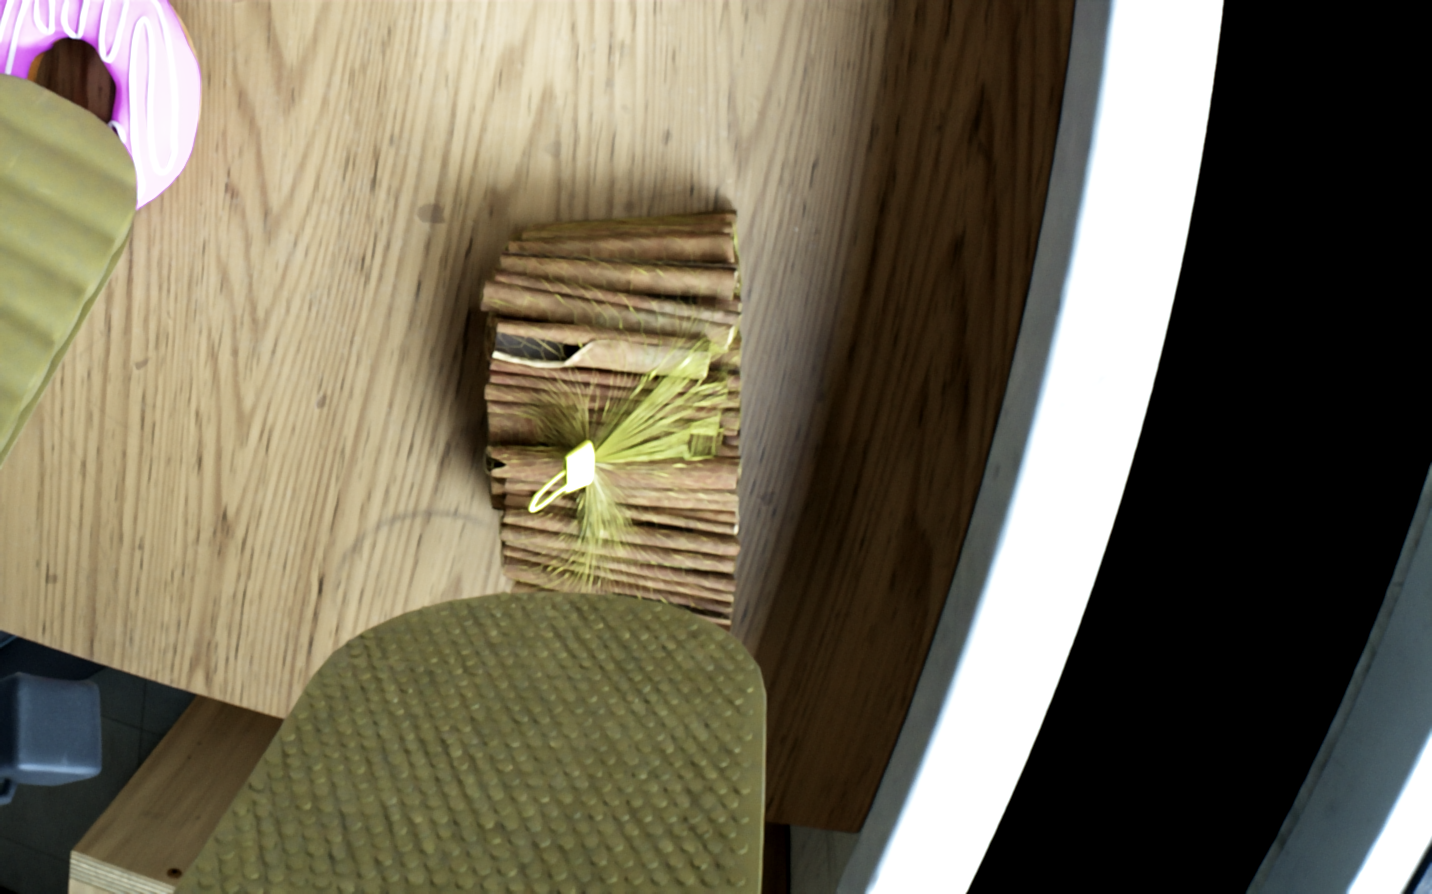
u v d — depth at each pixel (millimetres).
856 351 402
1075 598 273
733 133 413
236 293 487
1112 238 266
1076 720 273
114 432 513
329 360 475
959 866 287
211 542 501
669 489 371
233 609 501
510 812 193
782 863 519
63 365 518
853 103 396
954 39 381
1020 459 281
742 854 169
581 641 247
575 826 185
